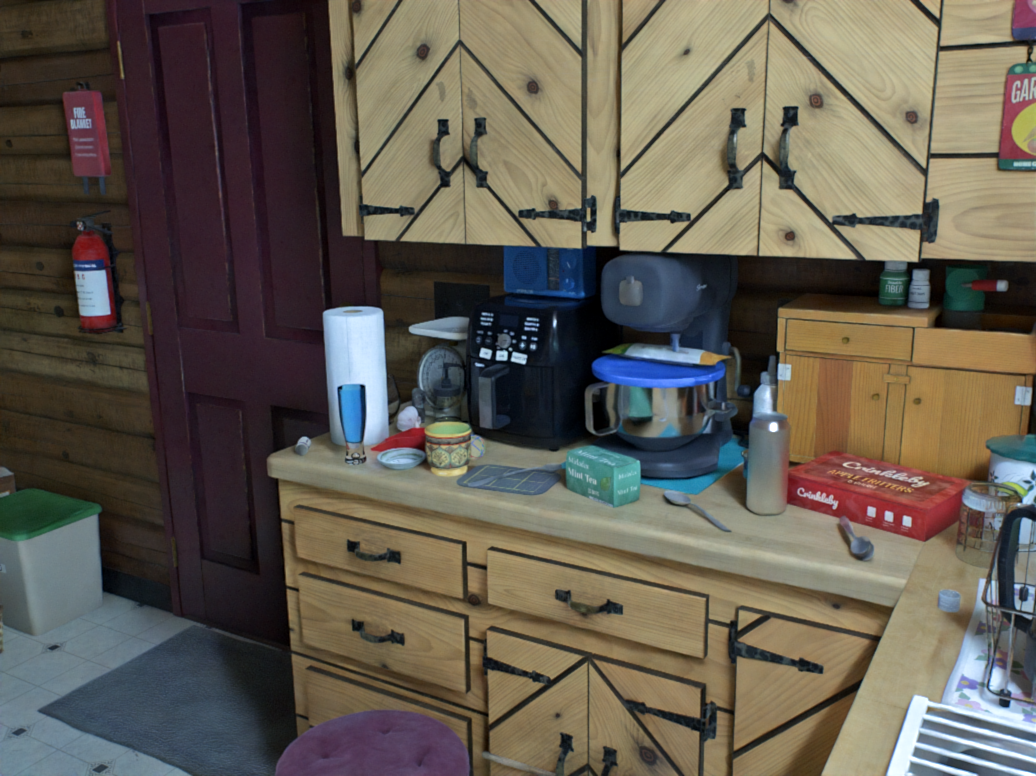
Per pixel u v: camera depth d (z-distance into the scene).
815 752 1.517
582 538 1.649
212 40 2.676
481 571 1.808
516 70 1.803
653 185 1.715
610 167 1.774
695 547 1.544
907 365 1.726
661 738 1.657
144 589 3.356
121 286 3.092
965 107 1.465
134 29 2.797
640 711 1.664
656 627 1.618
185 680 2.882
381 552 1.899
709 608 1.583
